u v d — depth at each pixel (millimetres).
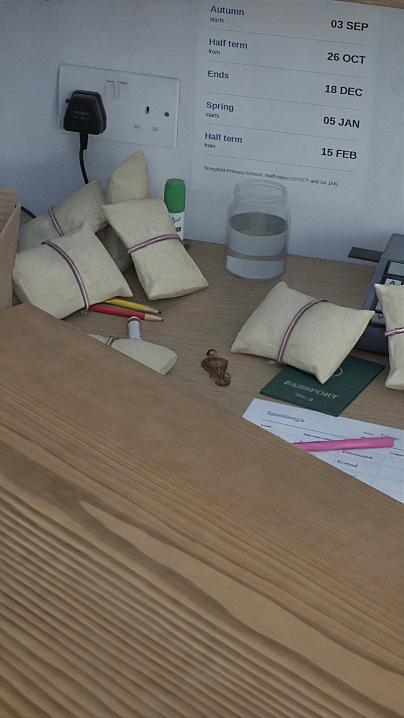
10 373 1339
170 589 1112
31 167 2204
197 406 1312
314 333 1880
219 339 1955
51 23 2113
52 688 1022
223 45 2078
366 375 1894
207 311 2012
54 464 1231
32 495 1196
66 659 1046
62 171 2197
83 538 1155
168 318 1991
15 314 1423
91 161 2182
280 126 2108
